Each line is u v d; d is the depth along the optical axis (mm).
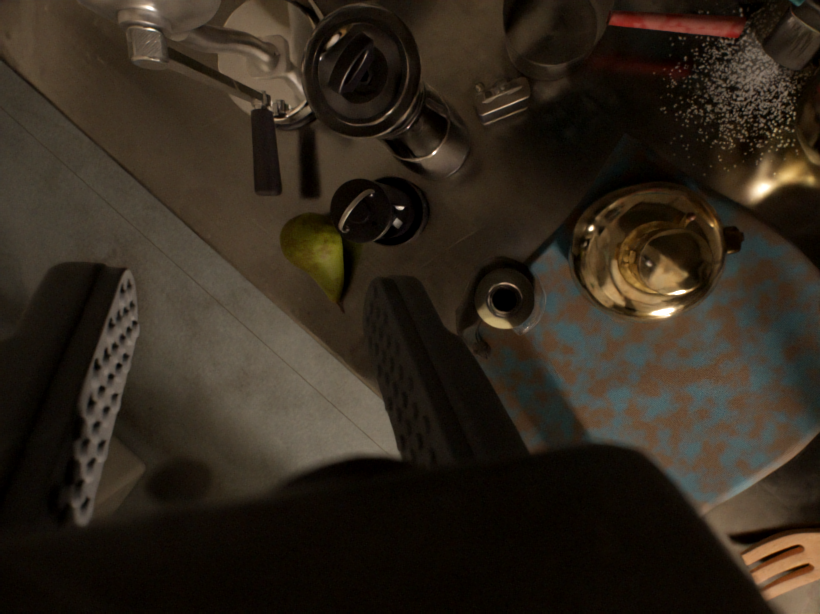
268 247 463
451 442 59
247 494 1688
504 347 429
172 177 470
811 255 362
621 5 357
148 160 472
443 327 80
